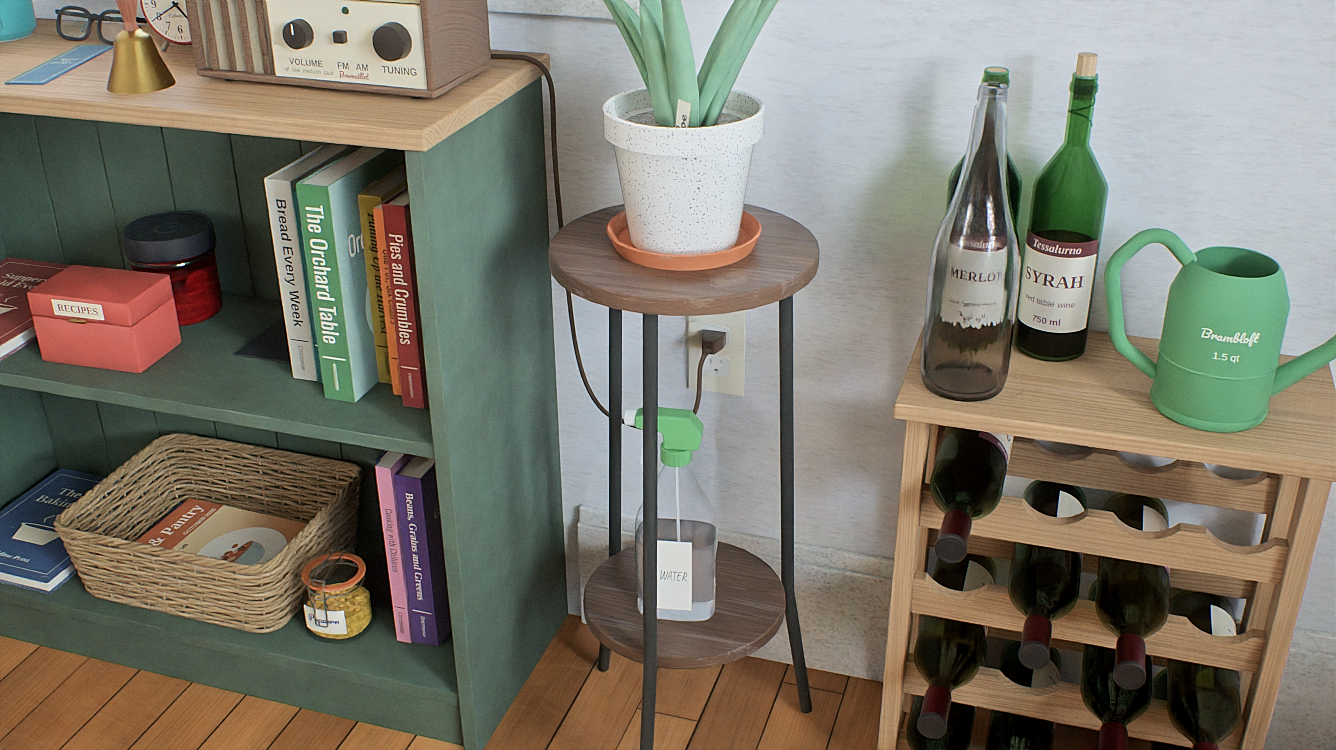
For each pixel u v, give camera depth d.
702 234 1.342
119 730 1.716
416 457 1.658
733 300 1.293
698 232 1.340
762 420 1.690
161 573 1.735
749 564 1.663
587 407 1.763
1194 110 1.370
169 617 1.778
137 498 1.922
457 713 1.668
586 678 1.805
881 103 1.467
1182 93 1.367
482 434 1.551
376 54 1.370
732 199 1.341
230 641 1.733
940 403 1.352
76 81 1.466
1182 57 1.351
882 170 1.500
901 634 1.523
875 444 1.656
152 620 1.772
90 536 1.739
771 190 1.551
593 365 1.731
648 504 1.411
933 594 1.501
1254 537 1.556
